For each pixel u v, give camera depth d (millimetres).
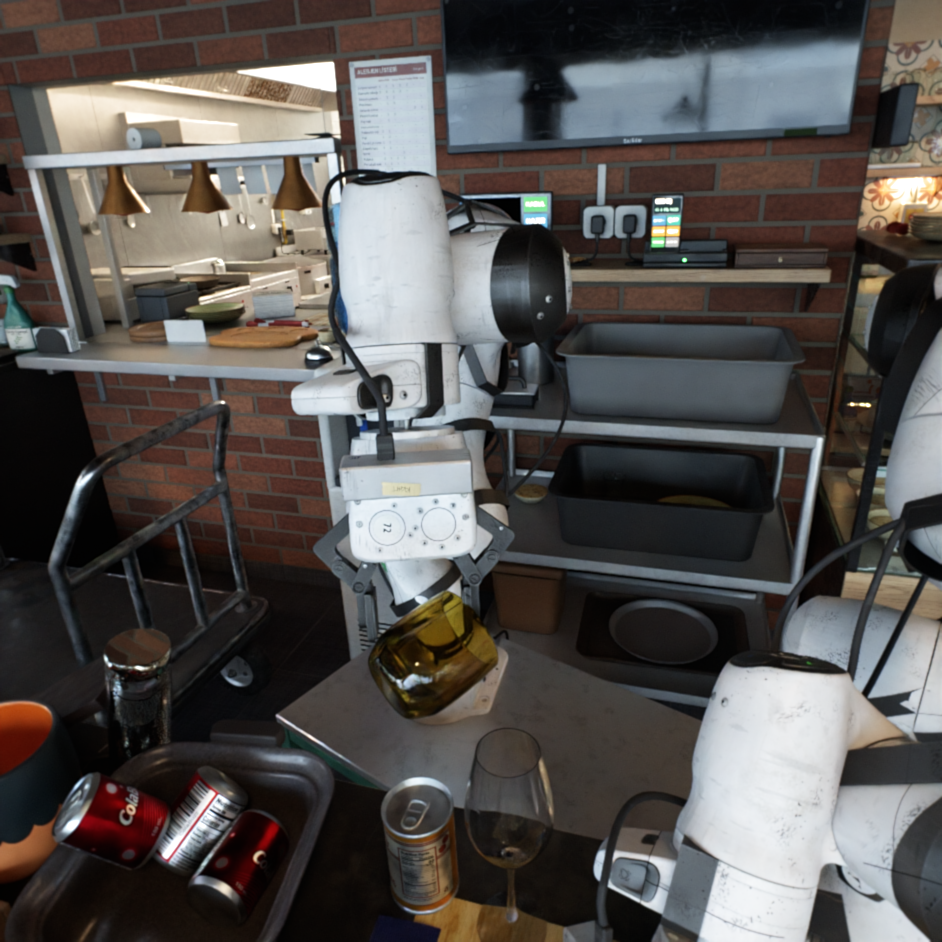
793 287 1812
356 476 471
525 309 568
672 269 1690
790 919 415
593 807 946
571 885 734
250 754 811
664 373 1538
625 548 1742
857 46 1523
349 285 514
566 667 1214
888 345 585
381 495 478
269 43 1956
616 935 684
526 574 1927
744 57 1589
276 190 2429
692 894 427
